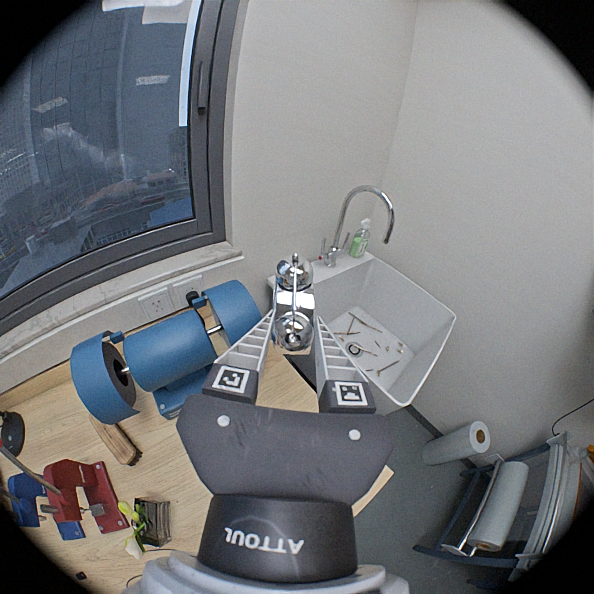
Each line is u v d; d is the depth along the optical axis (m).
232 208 0.494
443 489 0.716
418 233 0.799
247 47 0.220
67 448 0.208
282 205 0.591
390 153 0.733
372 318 1.066
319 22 0.214
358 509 0.270
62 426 0.240
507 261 0.511
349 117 0.501
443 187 0.624
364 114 0.521
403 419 1.134
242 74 0.268
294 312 0.179
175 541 0.164
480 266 0.615
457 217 0.628
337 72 0.361
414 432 1.057
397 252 0.924
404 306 0.896
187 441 0.067
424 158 0.628
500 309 0.581
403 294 0.883
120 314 0.401
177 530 0.186
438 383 0.933
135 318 0.439
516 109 0.229
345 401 0.106
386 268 0.916
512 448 0.526
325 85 0.381
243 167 0.437
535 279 0.424
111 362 0.274
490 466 0.580
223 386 0.104
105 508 0.144
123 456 0.245
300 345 0.202
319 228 0.770
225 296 0.373
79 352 0.219
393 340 0.965
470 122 0.403
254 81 0.294
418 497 0.710
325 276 0.766
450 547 0.250
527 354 0.491
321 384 0.132
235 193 0.471
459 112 0.412
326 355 0.148
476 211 0.554
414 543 0.468
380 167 0.762
